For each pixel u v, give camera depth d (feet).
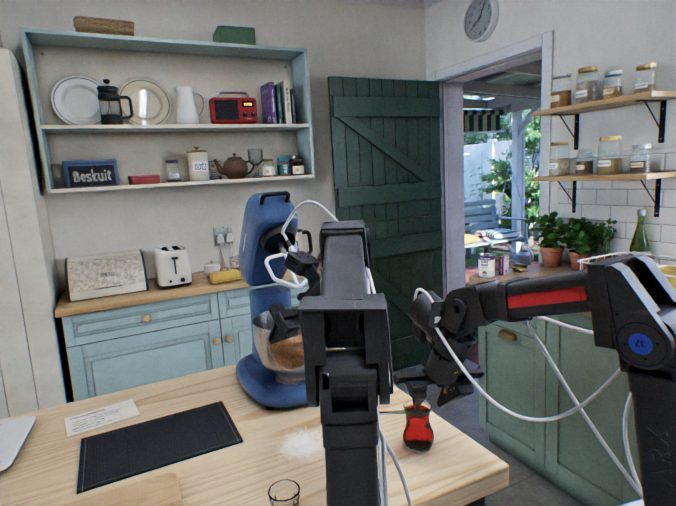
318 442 3.143
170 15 8.509
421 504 2.542
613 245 7.451
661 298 1.855
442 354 2.539
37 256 6.855
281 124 8.895
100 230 8.420
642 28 6.726
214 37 8.629
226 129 8.781
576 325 6.074
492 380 7.590
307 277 2.572
